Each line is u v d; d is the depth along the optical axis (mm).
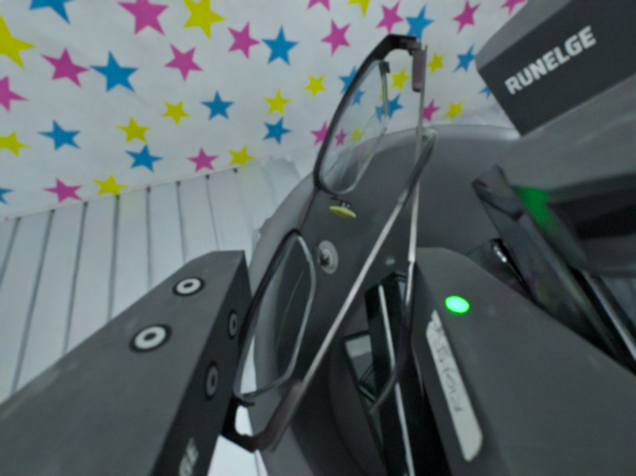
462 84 653
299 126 604
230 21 442
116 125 497
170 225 543
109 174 555
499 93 87
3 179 504
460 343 66
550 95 85
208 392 68
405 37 113
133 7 398
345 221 305
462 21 551
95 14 392
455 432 65
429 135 108
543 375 59
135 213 561
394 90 612
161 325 72
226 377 81
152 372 61
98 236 531
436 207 345
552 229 55
